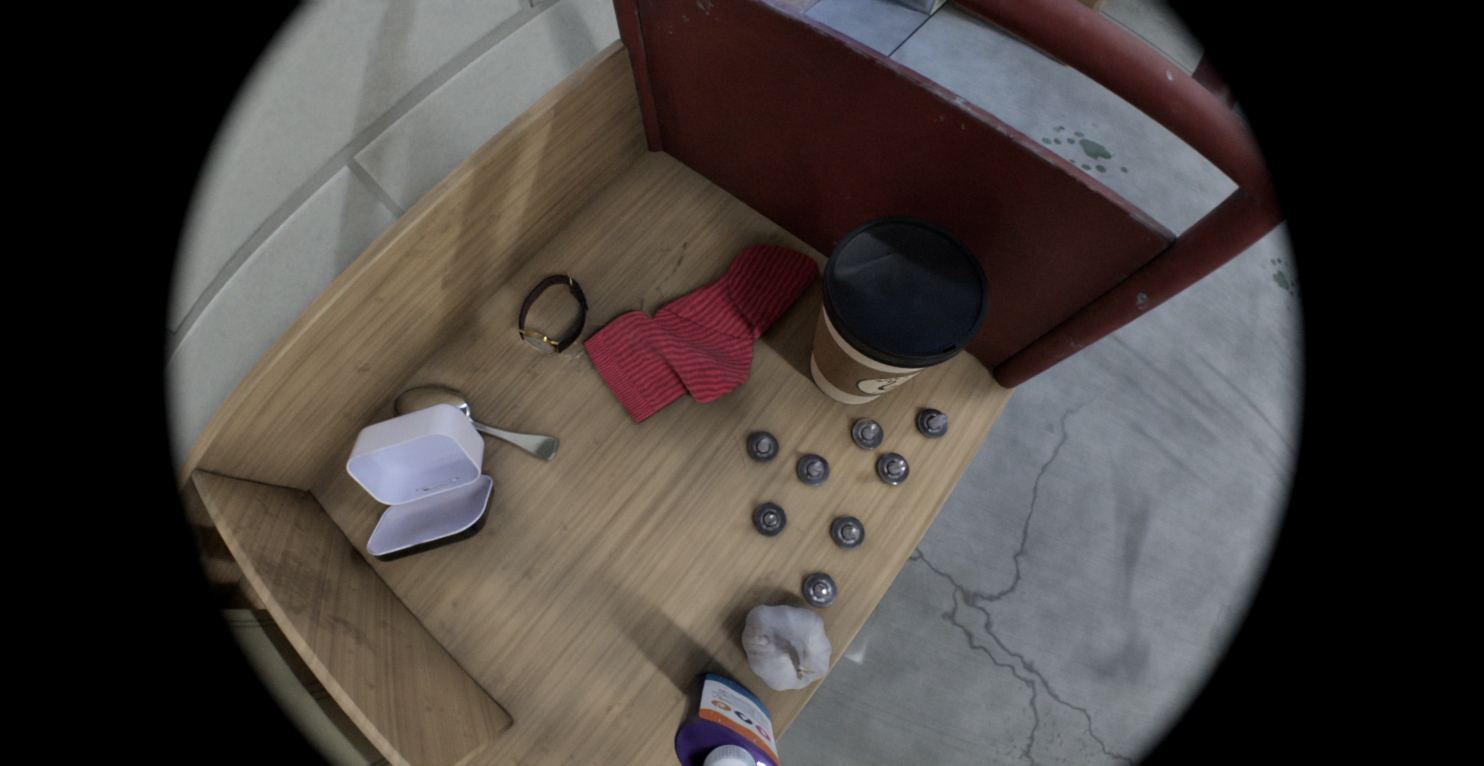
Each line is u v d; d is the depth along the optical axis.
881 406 0.399
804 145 0.348
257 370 0.281
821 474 0.377
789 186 0.397
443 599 0.349
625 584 0.355
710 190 0.467
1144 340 1.068
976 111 0.244
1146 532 0.928
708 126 0.402
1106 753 0.788
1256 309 1.101
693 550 0.363
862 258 0.281
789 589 0.354
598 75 0.366
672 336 0.383
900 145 0.292
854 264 0.280
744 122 0.369
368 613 0.303
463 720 0.282
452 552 0.360
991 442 0.992
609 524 0.369
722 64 0.333
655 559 0.361
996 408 0.399
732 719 0.258
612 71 0.375
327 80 0.336
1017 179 0.257
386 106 0.394
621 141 0.440
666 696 0.330
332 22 0.308
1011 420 1.007
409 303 0.355
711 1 0.293
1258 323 1.087
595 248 0.446
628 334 0.395
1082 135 1.268
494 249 0.396
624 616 0.348
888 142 0.297
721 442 0.389
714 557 0.361
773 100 0.331
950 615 0.885
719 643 0.342
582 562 0.359
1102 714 0.816
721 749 0.227
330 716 0.247
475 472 0.369
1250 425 1.000
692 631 0.345
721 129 0.394
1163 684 0.826
